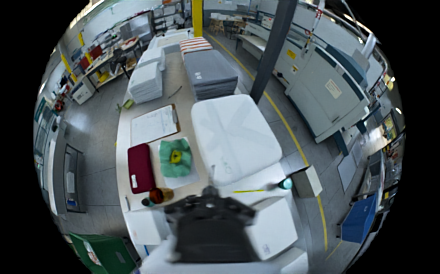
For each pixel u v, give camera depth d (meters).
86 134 1.433
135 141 0.549
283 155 1.515
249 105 0.482
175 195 0.454
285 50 1.657
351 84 0.640
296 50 1.418
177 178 0.489
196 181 0.490
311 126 1.563
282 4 0.177
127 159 0.502
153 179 0.466
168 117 0.627
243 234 0.072
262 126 0.440
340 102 0.905
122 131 0.574
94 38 1.747
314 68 1.121
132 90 0.562
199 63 0.585
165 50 1.177
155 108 0.659
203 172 0.511
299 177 1.208
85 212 0.695
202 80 0.514
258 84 0.583
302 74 1.392
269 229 0.320
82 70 1.189
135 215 0.295
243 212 0.128
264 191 0.481
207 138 0.402
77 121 1.561
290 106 1.970
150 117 0.623
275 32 0.307
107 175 1.183
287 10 0.186
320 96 1.220
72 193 0.639
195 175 0.501
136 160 0.468
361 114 0.611
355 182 1.231
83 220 0.602
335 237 0.737
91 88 1.800
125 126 0.591
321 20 1.427
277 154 0.394
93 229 0.626
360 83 0.594
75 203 0.565
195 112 0.457
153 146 0.549
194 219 0.107
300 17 2.202
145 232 0.268
